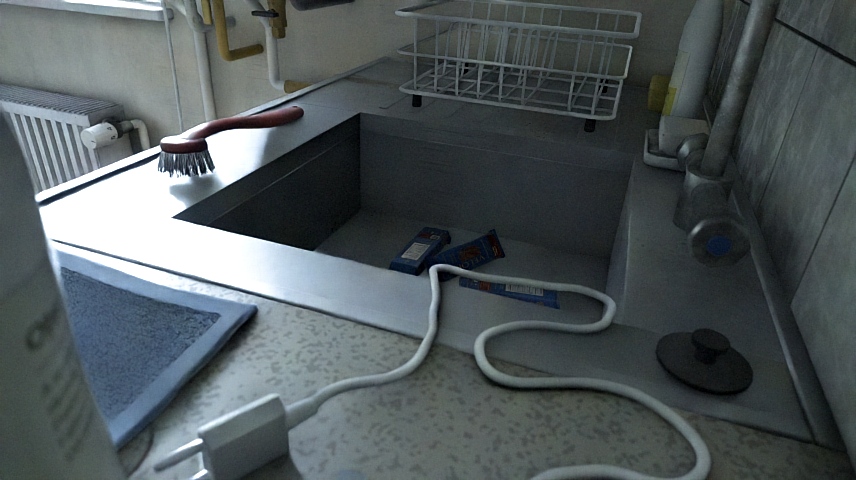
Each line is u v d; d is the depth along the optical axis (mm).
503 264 707
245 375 297
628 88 961
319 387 291
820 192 366
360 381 269
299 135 661
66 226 438
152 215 462
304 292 374
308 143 647
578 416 282
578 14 969
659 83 850
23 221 105
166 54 1301
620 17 949
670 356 319
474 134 718
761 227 477
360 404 282
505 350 325
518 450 262
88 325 321
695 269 427
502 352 323
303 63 1191
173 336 316
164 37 1282
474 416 279
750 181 545
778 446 271
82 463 128
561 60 1011
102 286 353
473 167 739
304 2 929
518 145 705
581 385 297
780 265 411
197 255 410
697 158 516
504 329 336
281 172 606
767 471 258
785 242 411
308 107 767
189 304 341
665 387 304
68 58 1408
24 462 111
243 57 1153
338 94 837
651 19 935
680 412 288
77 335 312
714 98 856
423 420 275
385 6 1077
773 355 339
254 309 340
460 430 270
